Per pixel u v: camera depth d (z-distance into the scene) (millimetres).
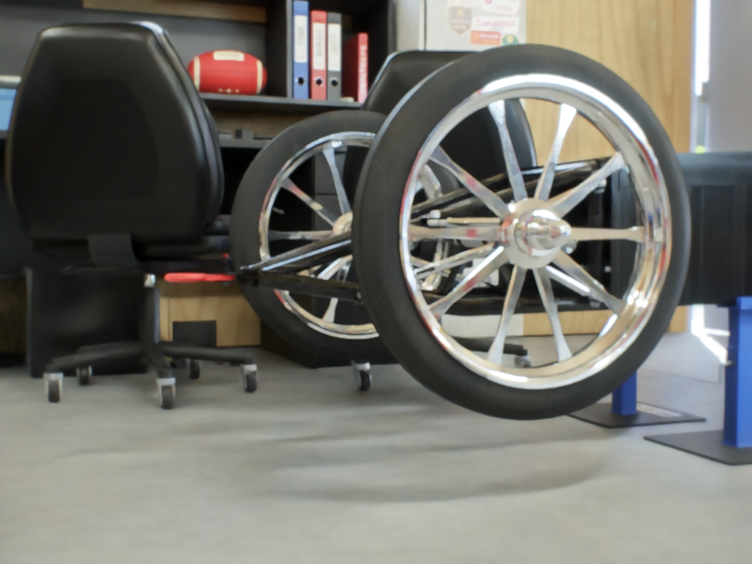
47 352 2776
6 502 1461
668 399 2439
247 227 2062
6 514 1397
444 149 2399
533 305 1704
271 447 1856
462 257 1549
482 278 1427
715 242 1817
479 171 2413
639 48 4156
